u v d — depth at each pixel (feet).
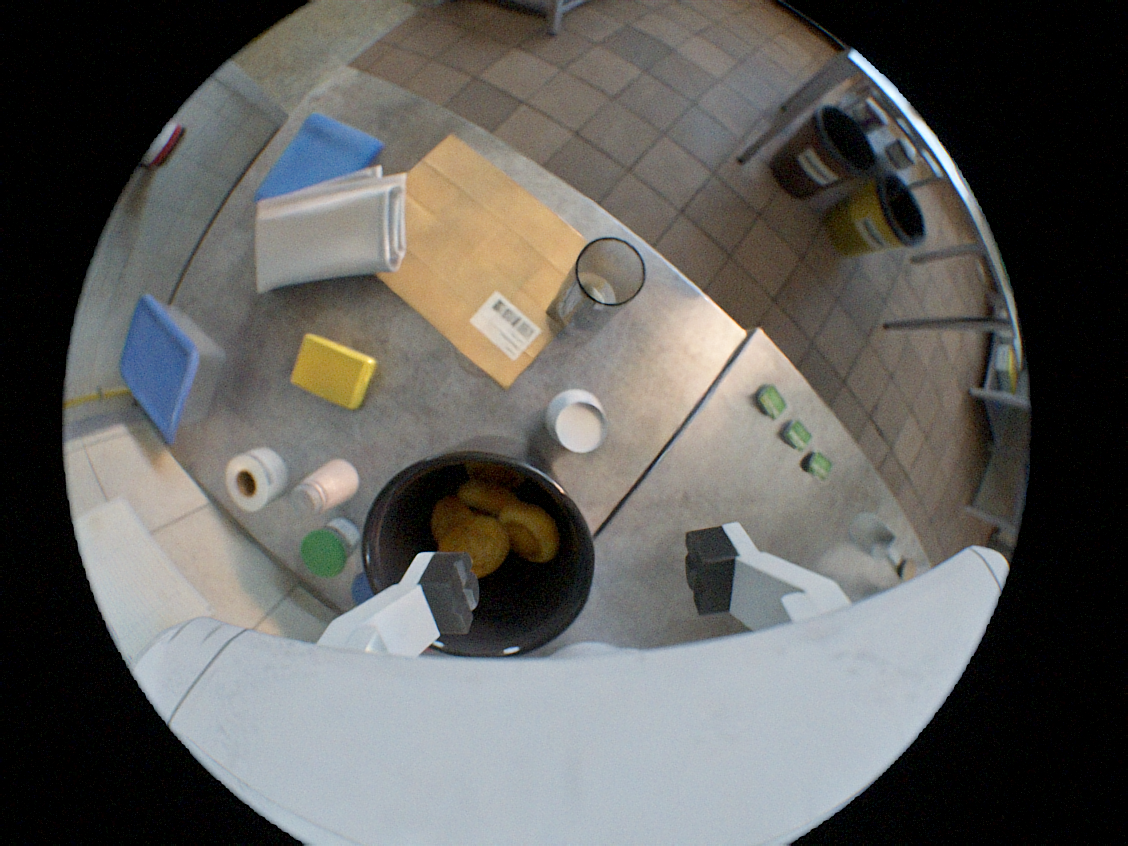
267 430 1.587
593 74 3.995
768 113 4.110
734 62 3.957
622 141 4.167
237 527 1.663
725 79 4.018
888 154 3.542
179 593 1.046
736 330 1.610
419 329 1.560
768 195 4.313
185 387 1.247
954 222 4.360
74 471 0.726
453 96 3.988
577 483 1.674
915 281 4.531
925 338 4.672
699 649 0.170
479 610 1.243
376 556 1.014
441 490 1.608
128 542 0.941
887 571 1.854
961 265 4.500
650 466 1.715
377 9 3.526
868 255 4.457
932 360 4.731
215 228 1.426
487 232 1.501
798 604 0.204
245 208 1.426
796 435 1.642
